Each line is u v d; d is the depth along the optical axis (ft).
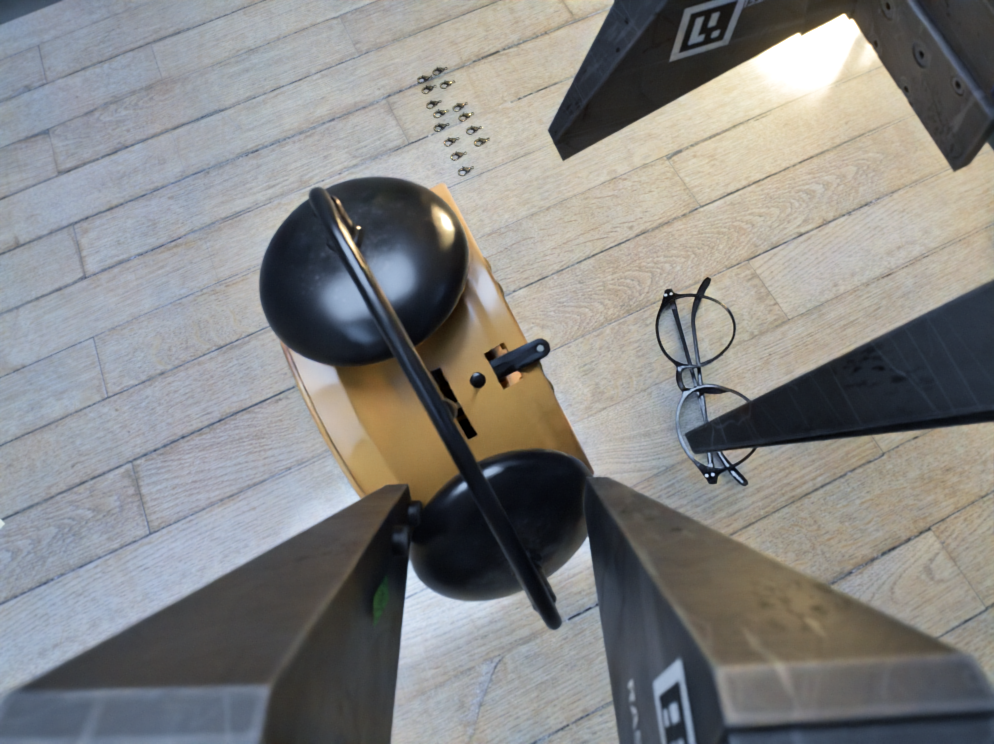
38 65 1.905
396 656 0.407
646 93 0.583
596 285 1.536
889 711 0.184
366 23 1.887
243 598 0.265
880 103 1.684
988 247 1.517
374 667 0.340
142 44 1.910
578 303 1.522
